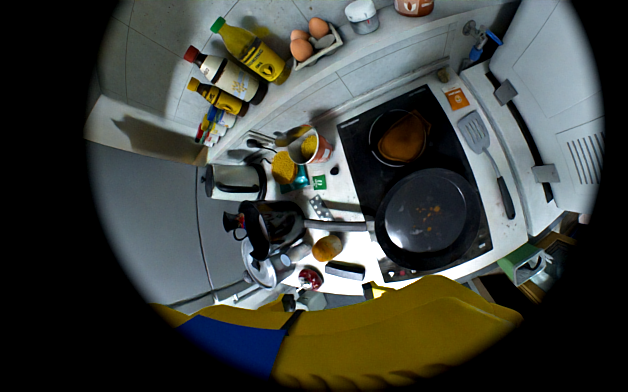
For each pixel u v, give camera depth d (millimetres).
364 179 340
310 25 232
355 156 367
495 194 192
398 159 321
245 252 303
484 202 200
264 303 579
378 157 342
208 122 323
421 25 202
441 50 278
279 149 497
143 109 184
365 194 327
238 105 320
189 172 349
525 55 118
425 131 311
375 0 238
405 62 303
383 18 244
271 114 341
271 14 210
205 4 124
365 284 90
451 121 291
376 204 309
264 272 259
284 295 74
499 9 140
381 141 351
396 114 354
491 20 184
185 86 239
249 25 210
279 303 61
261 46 216
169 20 98
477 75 294
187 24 130
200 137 341
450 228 214
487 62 283
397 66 311
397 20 227
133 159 145
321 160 355
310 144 361
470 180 230
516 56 142
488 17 177
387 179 317
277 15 218
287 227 288
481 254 155
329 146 374
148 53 106
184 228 236
